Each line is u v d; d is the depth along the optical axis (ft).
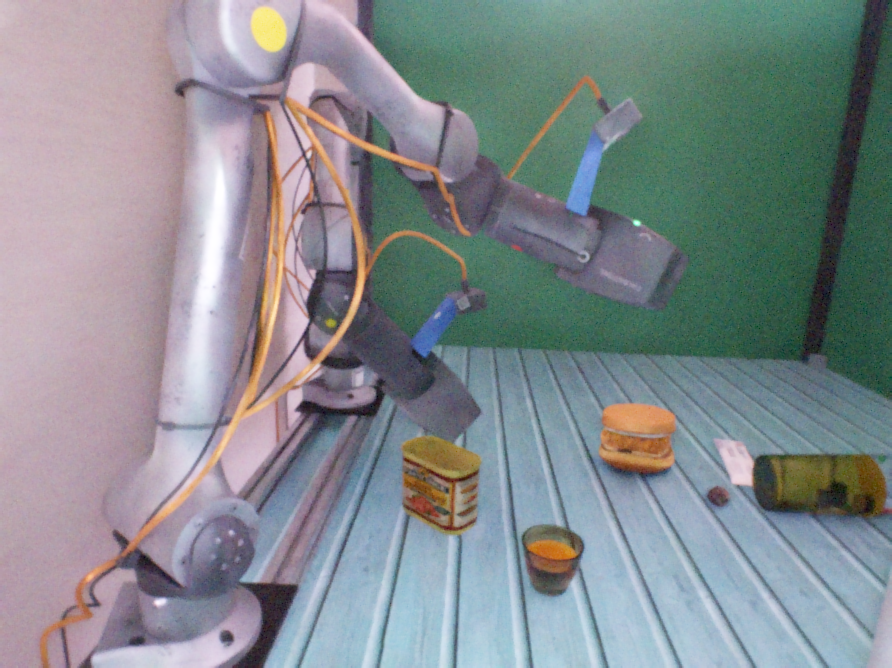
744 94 4.343
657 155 4.468
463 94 4.416
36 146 2.031
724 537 2.248
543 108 4.418
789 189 4.492
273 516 2.282
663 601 1.879
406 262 4.736
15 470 1.993
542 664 1.610
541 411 3.486
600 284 1.885
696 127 4.410
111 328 2.504
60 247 2.171
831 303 4.579
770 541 2.232
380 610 1.794
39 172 2.050
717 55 4.287
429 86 4.411
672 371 4.388
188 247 1.305
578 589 1.922
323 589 1.879
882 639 1.049
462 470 2.125
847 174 4.378
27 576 2.069
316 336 3.067
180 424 1.337
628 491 2.574
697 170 4.484
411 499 2.292
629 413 2.756
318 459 2.772
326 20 1.399
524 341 4.857
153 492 1.338
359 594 1.861
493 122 4.456
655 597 1.896
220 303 1.337
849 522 2.386
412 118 1.738
